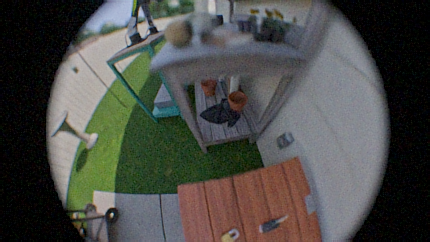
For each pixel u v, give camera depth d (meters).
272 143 0.700
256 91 0.788
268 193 0.319
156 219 0.641
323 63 0.219
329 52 0.181
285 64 0.261
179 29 0.186
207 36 0.222
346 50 0.124
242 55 0.214
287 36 0.267
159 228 0.601
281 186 0.327
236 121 0.772
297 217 0.258
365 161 0.128
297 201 0.289
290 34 0.250
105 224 0.438
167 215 0.668
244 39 0.221
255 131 0.739
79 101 1.006
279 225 0.253
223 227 0.268
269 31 0.224
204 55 0.201
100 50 1.288
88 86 1.183
